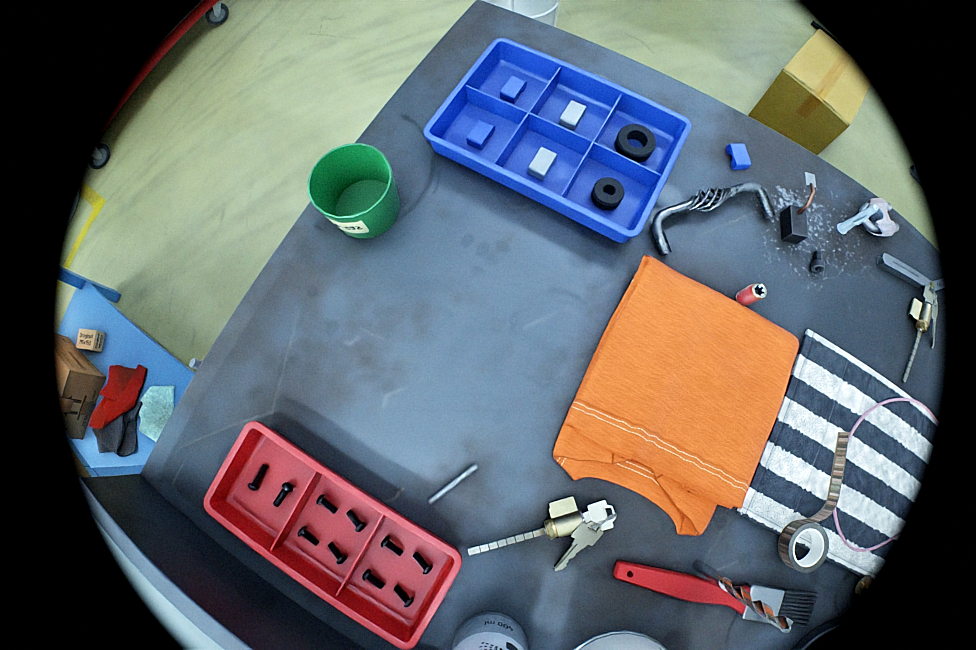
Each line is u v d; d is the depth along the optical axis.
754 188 0.371
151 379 1.064
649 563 0.312
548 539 0.318
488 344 0.353
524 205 0.383
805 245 0.374
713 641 0.296
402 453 0.333
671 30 1.568
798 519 0.314
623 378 0.336
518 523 0.320
